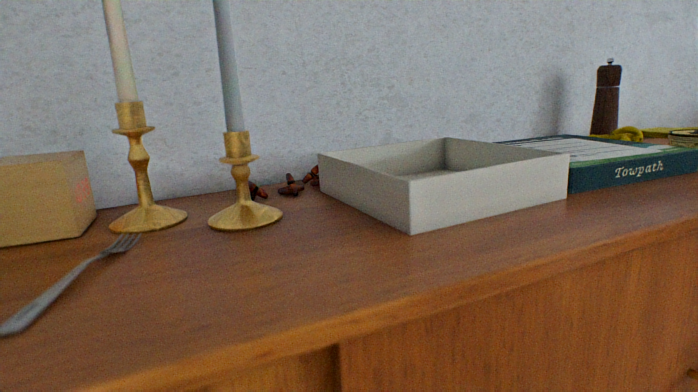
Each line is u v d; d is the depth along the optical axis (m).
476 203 0.489
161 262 0.420
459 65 0.855
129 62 0.501
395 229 0.477
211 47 0.660
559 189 0.548
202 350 0.274
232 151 0.506
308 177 0.713
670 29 1.100
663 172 0.632
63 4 0.574
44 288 0.376
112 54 0.492
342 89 0.763
